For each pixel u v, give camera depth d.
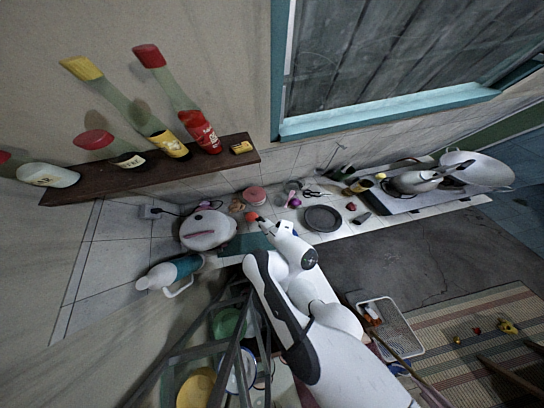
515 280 1.136
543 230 1.305
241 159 0.327
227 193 0.844
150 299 0.470
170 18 0.171
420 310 1.080
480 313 1.049
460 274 1.181
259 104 0.314
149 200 0.629
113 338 0.346
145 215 0.544
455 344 0.978
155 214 0.596
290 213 0.774
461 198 0.670
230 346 0.415
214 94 0.271
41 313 0.264
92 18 0.159
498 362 0.924
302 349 0.168
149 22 0.171
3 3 0.139
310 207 0.730
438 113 0.522
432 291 1.136
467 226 1.371
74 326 0.293
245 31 0.197
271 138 0.446
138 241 0.503
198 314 0.658
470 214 1.428
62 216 0.342
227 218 0.593
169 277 0.446
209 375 0.369
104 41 0.177
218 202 0.841
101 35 0.172
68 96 0.222
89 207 0.403
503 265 1.192
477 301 1.087
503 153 1.215
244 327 0.644
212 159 0.334
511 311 1.046
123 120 0.279
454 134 0.758
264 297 0.241
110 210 0.451
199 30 0.186
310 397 0.671
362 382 0.145
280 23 0.200
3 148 0.278
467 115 0.582
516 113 0.690
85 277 0.337
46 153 0.311
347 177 0.795
